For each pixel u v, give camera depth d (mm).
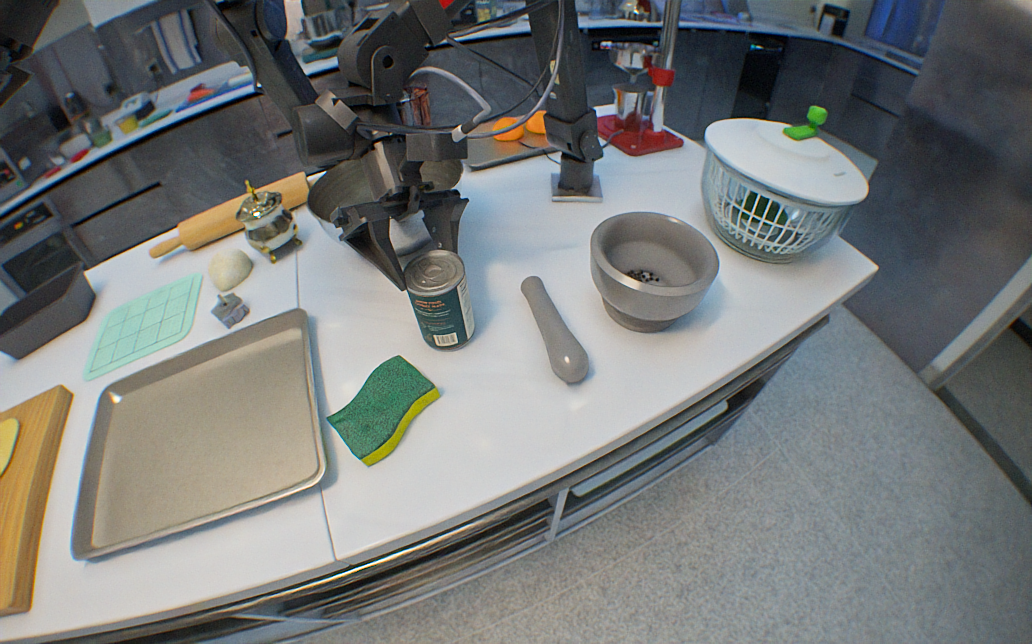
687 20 2240
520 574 961
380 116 363
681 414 448
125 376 409
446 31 338
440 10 323
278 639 747
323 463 339
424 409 402
